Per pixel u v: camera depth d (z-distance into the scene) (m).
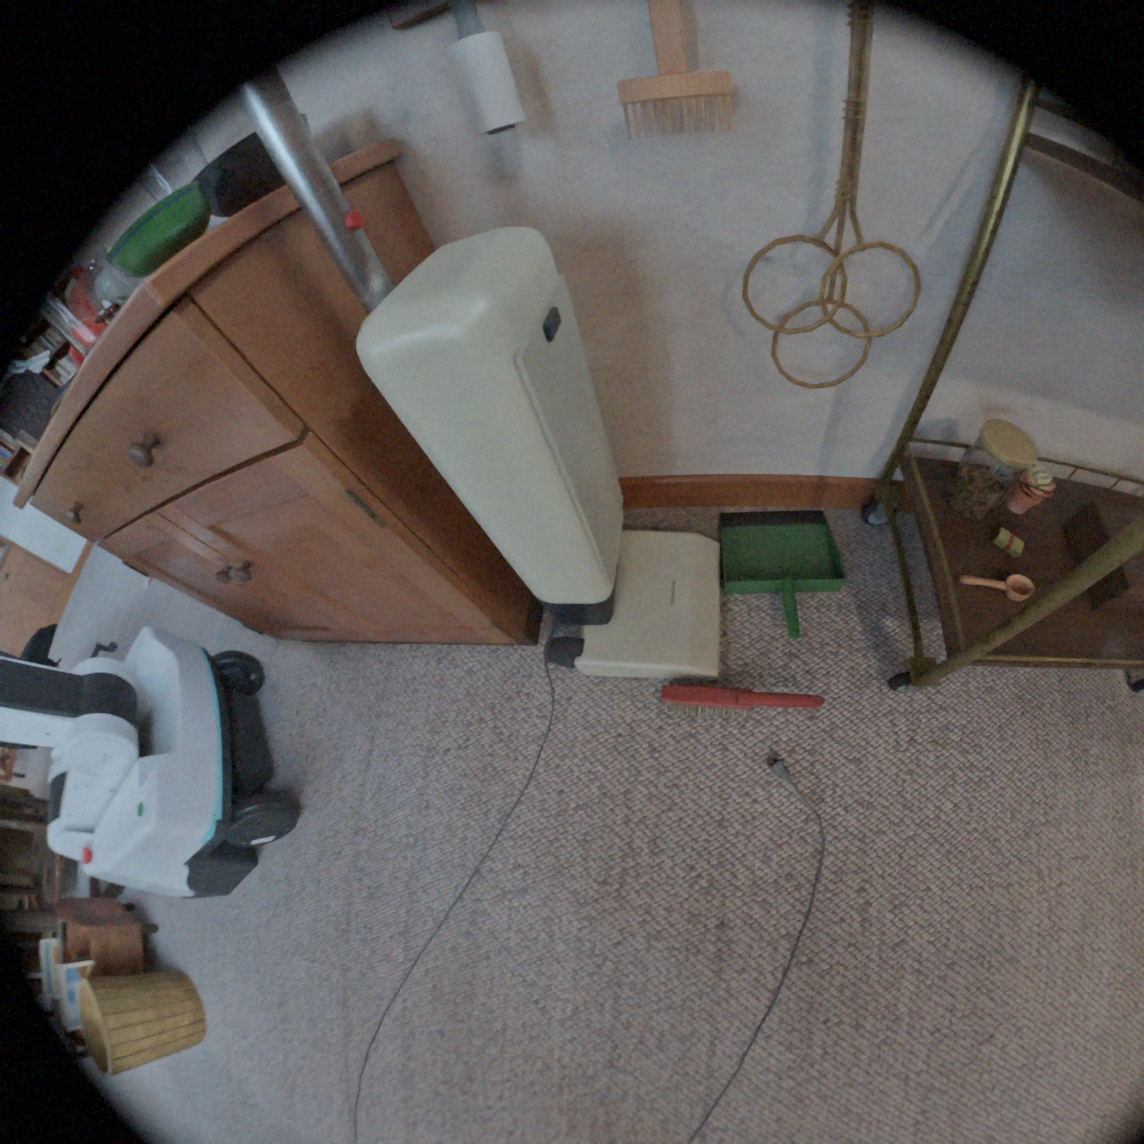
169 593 1.257
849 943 0.561
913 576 0.769
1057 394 0.462
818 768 0.673
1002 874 0.545
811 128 0.240
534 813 0.719
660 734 0.738
